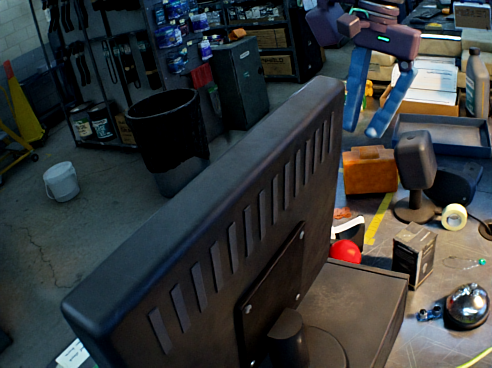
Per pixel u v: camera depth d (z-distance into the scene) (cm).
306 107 35.0
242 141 30.7
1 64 486.6
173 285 22.3
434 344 54.2
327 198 45.6
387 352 51.8
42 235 296.1
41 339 198.8
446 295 61.6
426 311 58.9
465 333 53.9
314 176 39.0
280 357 40.3
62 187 329.7
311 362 44.3
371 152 86.5
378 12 51.1
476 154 93.8
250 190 27.5
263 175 28.6
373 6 50.8
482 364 48.0
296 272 41.2
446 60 133.5
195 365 27.9
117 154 400.3
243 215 27.6
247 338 34.3
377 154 85.8
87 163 398.9
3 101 503.2
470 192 76.2
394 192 89.8
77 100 621.8
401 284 52.9
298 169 34.1
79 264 255.0
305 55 450.7
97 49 381.4
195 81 331.5
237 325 32.8
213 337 29.3
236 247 27.9
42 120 527.4
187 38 326.7
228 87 363.7
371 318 49.3
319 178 40.6
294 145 32.1
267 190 30.0
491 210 76.2
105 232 282.5
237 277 29.8
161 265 21.3
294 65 473.4
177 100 308.7
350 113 61.7
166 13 300.6
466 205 77.9
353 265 58.4
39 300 228.8
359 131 118.9
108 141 410.3
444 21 241.2
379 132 60.7
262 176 28.5
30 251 279.5
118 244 266.8
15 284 246.8
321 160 39.2
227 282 28.5
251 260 31.2
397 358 54.1
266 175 29.0
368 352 44.9
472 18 210.3
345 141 115.2
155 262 21.3
